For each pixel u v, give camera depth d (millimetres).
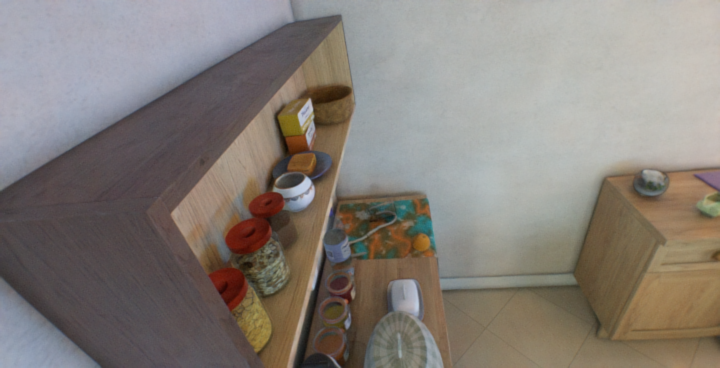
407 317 828
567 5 1141
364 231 1444
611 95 1303
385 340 786
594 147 1436
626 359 1549
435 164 1558
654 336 1502
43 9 348
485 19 1190
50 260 269
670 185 1381
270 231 520
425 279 1178
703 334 1469
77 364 355
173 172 271
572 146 1443
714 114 1306
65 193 270
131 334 329
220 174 638
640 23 1151
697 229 1165
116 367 378
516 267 1904
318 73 1241
